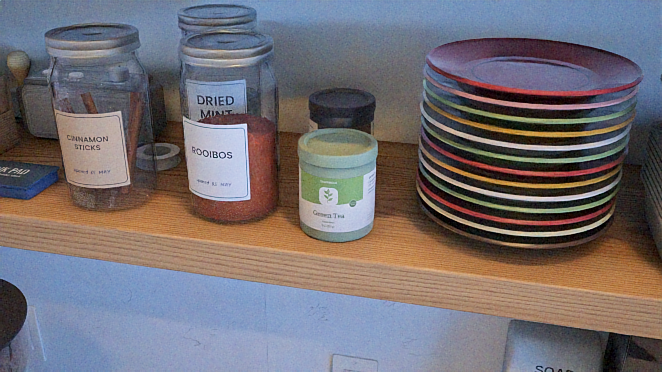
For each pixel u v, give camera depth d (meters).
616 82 0.578
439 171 0.621
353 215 0.623
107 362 1.146
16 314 0.638
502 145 0.553
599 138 0.582
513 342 0.890
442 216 0.645
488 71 0.623
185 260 0.650
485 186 0.613
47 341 1.158
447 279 0.593
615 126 0.559
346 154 0.598
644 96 0.779
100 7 0.886
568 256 0.615
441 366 0.991
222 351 1.076
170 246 0.647
